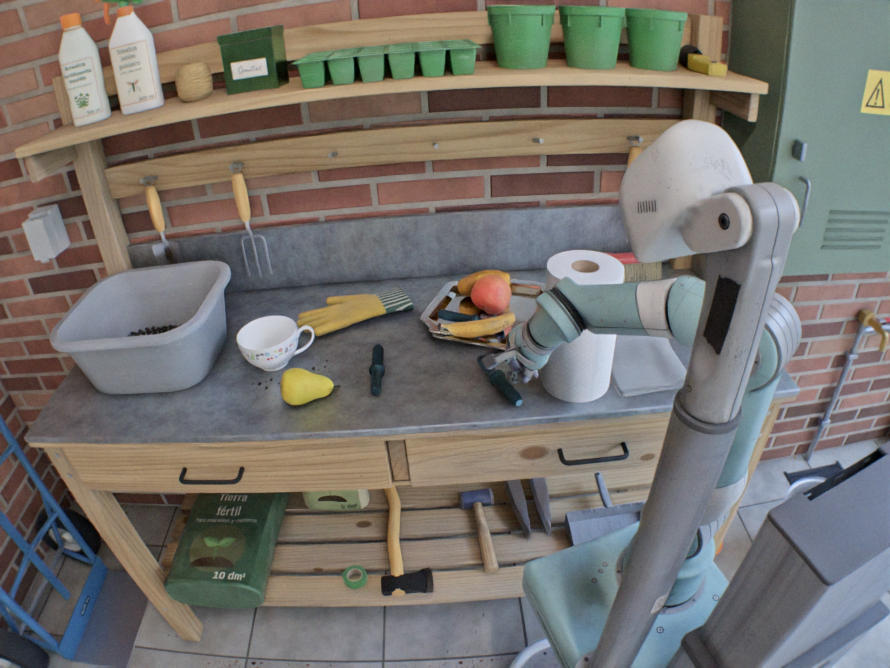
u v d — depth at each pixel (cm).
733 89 90.9
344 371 105.7
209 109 90.7
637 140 112.0
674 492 40.1
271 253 130.9
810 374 163.9
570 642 71.1
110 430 93.6
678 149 31.5
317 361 108.9
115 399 101.5
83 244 130.0
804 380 164.9
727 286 31.1
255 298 132.6
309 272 134.1
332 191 126.3
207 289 118.9
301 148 117.2
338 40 105.2
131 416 96.9
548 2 104.1
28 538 155.7
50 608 146.7
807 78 88.2
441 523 149.3
